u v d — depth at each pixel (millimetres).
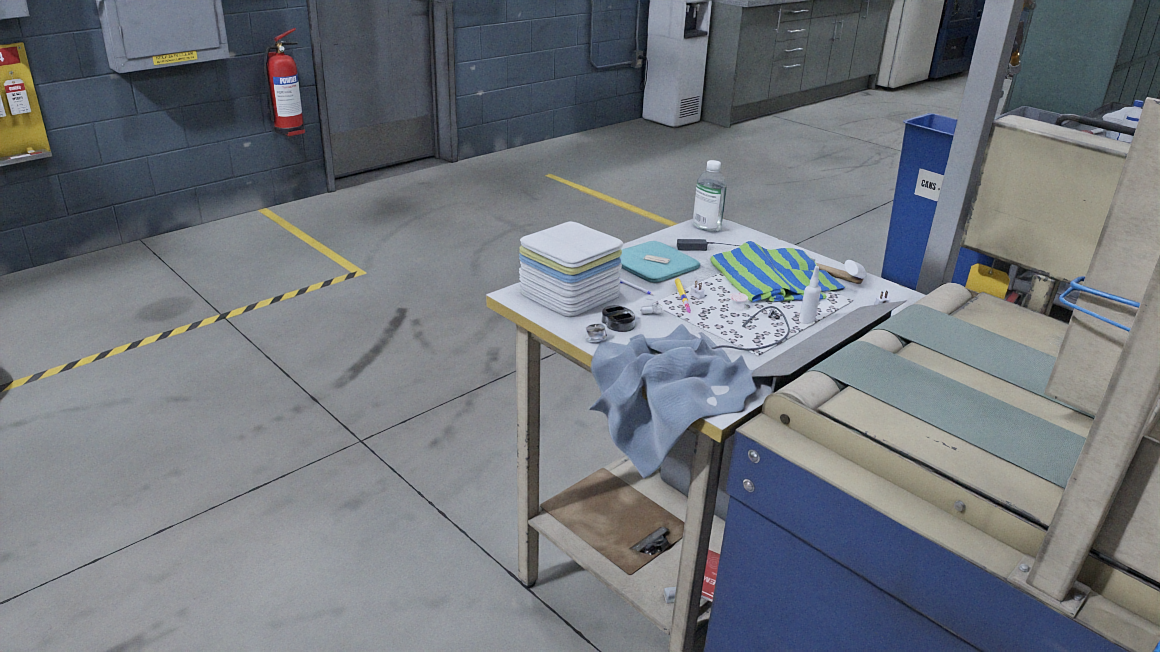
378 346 3219
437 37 4873
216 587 2126
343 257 3916
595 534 2004
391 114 4934
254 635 1999
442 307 3516
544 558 2271
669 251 1964
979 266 1805
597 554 1950
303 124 4247
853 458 1285
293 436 2701
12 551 2192
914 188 3641
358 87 4713
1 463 2510
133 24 3499
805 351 1545
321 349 3183
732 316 1718
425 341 3265
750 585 1471
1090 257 1552
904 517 1178
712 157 5476
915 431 1266
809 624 1392
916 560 1169
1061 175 1544
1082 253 1560
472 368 3106
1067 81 3876
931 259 1934
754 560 1442
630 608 2127
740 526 1441
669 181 5024
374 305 3510
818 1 6315
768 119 6383
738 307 1740
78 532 2270
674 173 5159
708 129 6064
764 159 5485
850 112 6694
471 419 2824
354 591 2139
